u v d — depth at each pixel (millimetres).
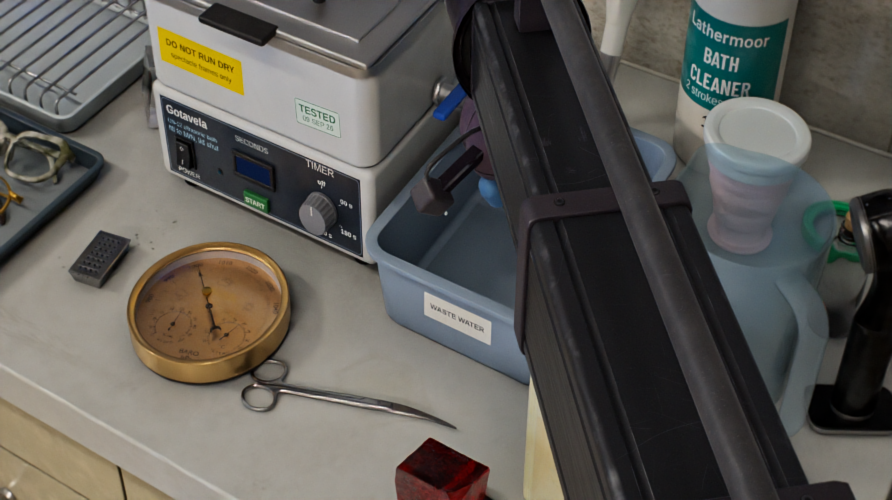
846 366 938
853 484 931
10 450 1184
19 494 1225
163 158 1193
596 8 1285
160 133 1134
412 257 1071
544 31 701
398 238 1041
